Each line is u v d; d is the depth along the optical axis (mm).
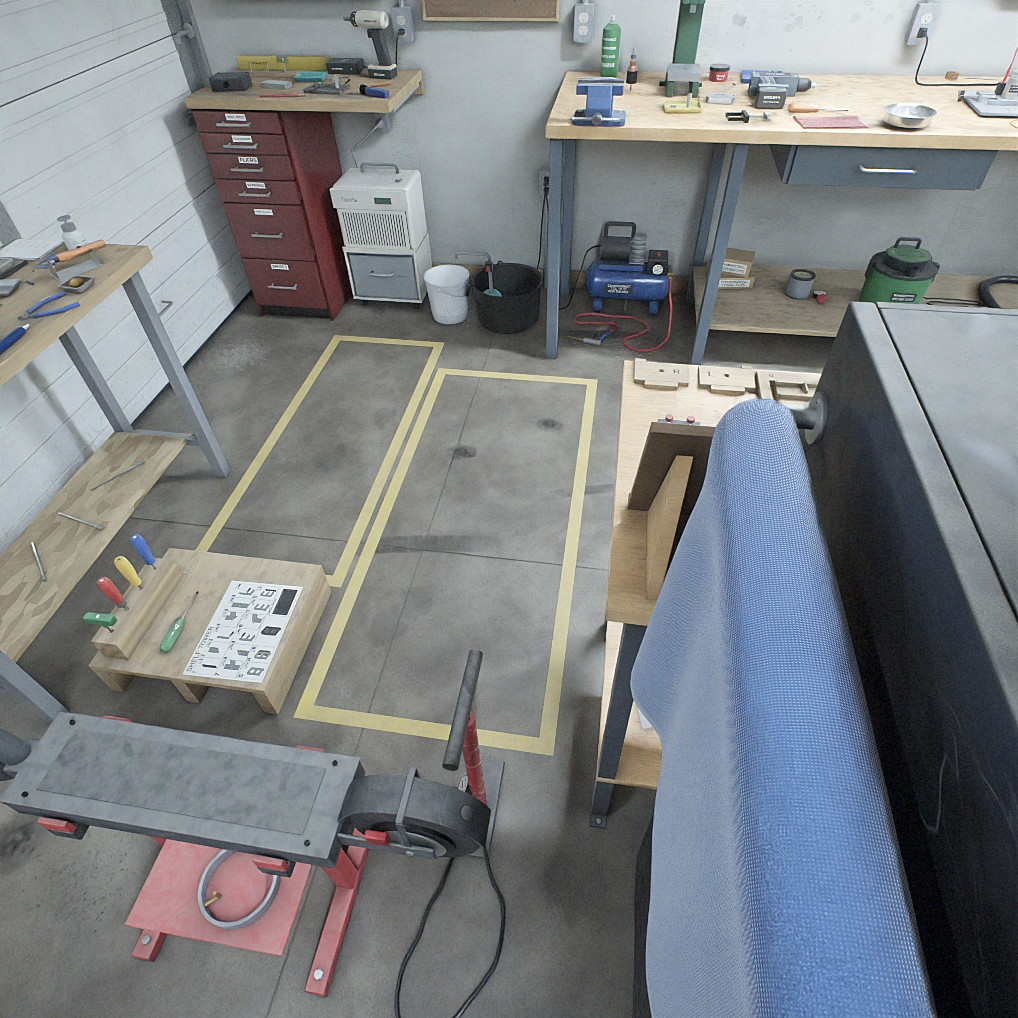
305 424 2522
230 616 1746
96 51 2182
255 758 1081
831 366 466
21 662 1812
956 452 335
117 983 1294
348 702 1705
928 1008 224
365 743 1626
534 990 1271
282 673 1683
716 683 385
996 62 2354
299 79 2539
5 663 1504
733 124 2062
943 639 286
